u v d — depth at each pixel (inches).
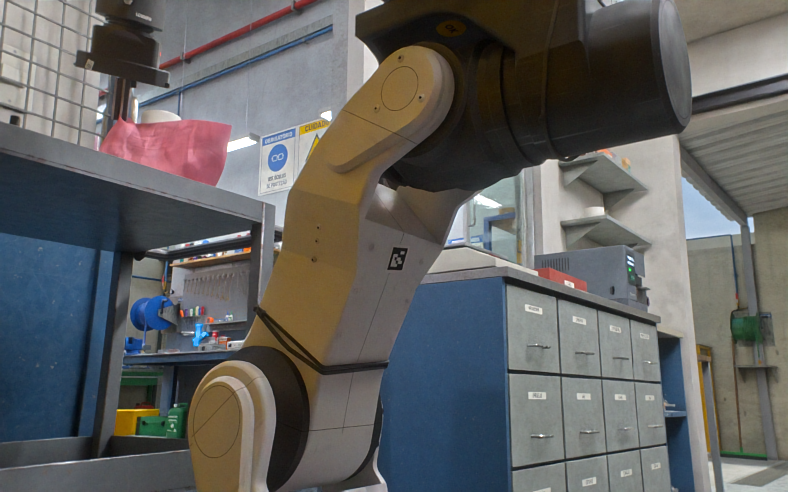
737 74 154.28
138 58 38.03
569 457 83.62
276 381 24.77
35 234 43.53
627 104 20.22
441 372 77.64
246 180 254.41
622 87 20.02
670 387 149.49
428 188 26.32
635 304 116.14
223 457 24.08
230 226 40.76
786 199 285.96
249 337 27.28
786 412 283.46
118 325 47.52
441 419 76.58
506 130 22.29
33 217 39.29
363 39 25.88
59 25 53.93
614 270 115.48
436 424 76.87
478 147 22.87
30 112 51.12
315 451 25.02
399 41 27.49
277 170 244.35
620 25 20.06
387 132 22.87
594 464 89.76
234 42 273.50
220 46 278.88
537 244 132.80
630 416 103.65
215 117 273.01
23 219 39.78
